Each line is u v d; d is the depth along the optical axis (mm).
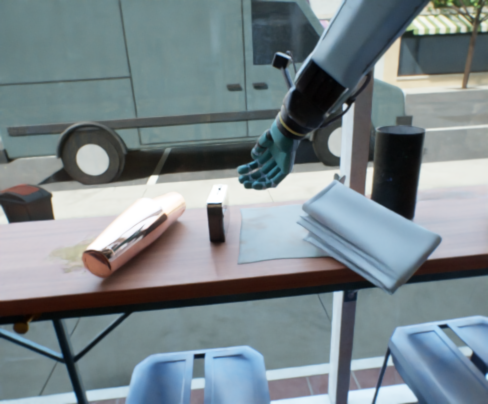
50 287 596
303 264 627
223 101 4521
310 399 1324
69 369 966
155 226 692
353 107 886
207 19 4166
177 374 791
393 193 737
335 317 1175
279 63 576
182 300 652
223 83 4442
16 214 3014
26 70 4164
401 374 835
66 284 602
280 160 618
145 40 4179
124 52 4202
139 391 749
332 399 1288
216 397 730
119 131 4523
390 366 1521
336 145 4847
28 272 645
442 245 664
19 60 4119
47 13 3980
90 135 4484
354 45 389
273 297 670
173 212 764
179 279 601
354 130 905
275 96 4563
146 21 4109
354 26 371
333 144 4838
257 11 4185
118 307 644
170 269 633
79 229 816
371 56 400
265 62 4399
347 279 618
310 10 4249
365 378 1470
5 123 4349
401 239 579
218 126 4627
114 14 4050
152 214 695
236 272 614
